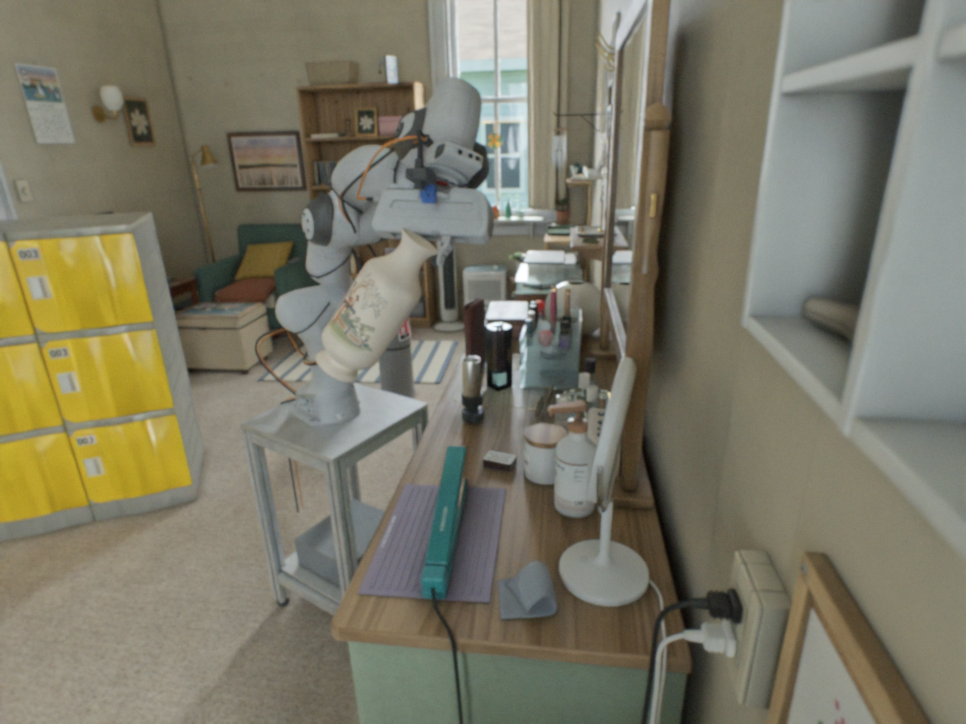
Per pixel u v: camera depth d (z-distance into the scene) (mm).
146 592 1963
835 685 373
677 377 962
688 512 856
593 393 1238
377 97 4364
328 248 1416
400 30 4210
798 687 429
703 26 838
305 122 4274
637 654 711
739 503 617
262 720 1514
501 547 904
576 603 791
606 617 767
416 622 766
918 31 285
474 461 1150
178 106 4620
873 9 284
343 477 1506
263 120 4570
